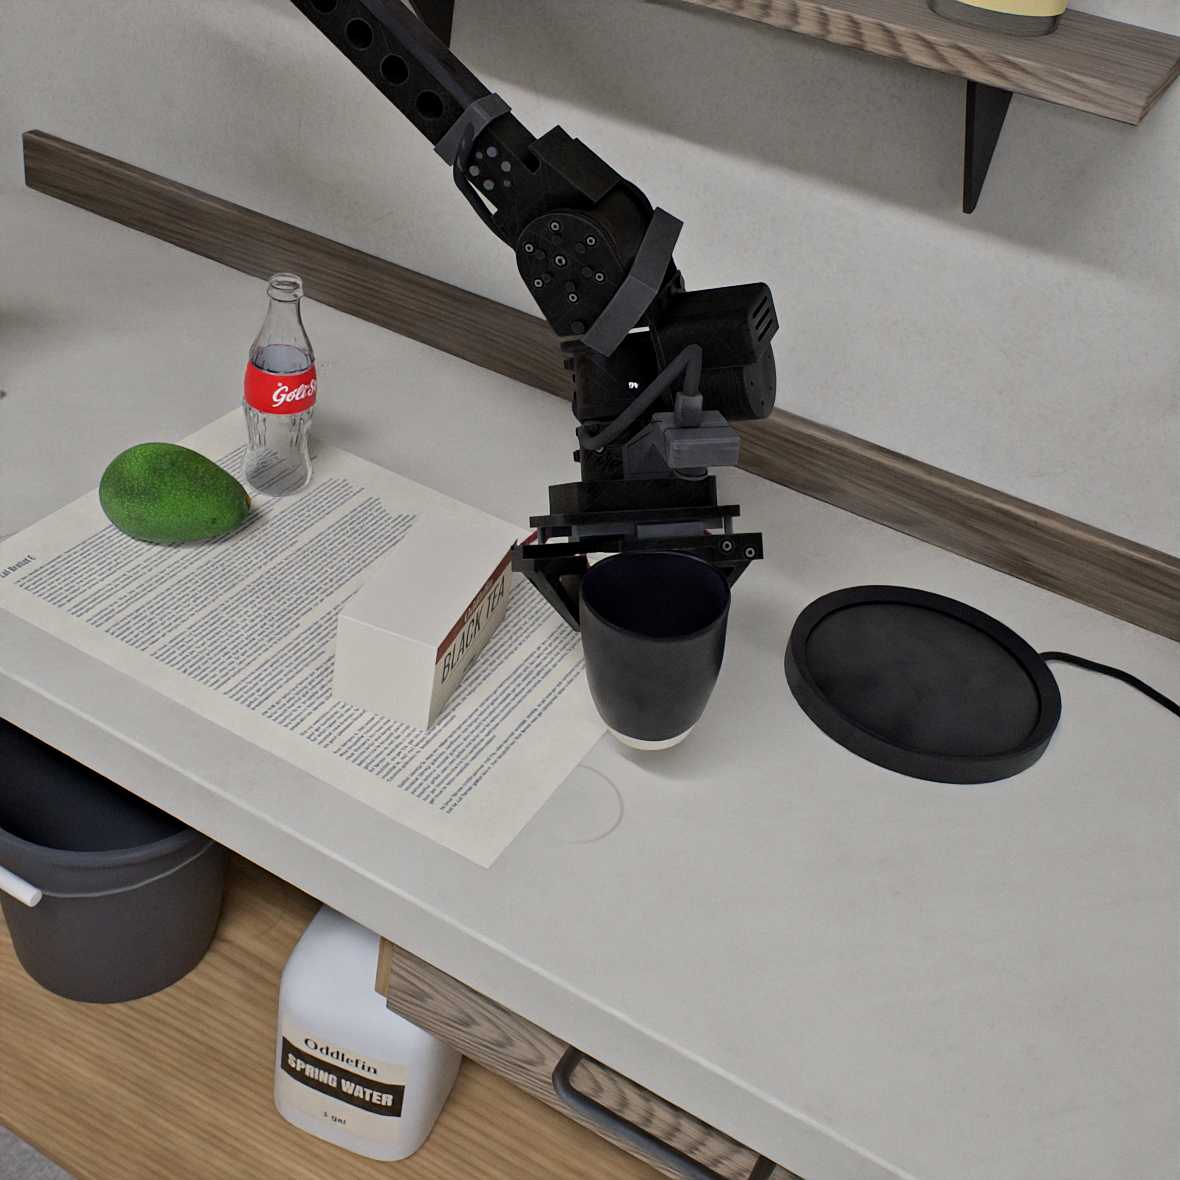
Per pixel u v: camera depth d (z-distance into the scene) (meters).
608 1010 0.736
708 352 0.785
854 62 1.023
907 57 0.840
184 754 0.844
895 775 0.909
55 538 0.997
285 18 1.251
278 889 1.579
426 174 1.249
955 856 0.857
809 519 1.145
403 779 0.849
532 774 0.867
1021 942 0.808
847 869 0.837
